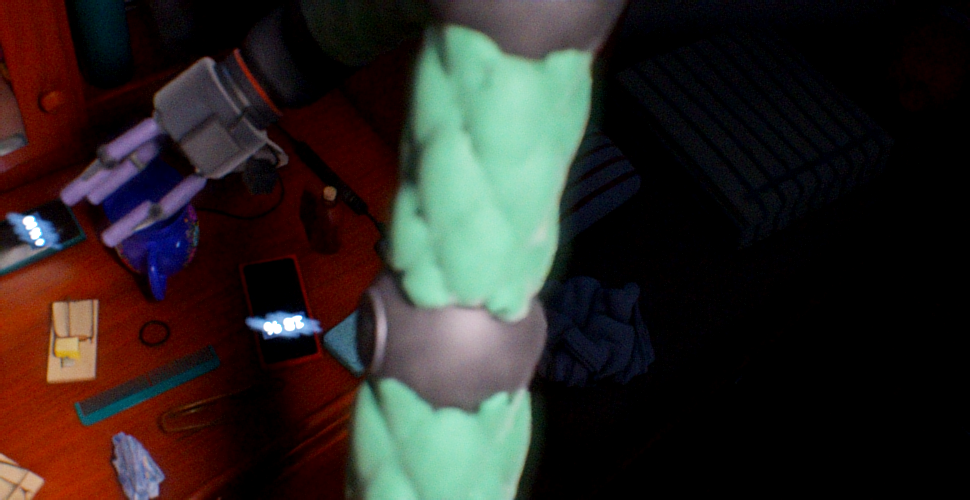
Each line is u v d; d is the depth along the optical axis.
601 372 1.337
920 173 1.819
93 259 1.077
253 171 0.800
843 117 1.719
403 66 1.165
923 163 1.829
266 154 1.190
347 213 1.194
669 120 1.614
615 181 1.503
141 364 1.008
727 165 1.569
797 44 1.985
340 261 1.145
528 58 0.404
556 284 1.405
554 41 0.400
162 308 1.056
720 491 1.964
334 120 1.291
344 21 0.608
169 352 1.024
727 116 1.644
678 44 1.900
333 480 1.138
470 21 0.396
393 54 1.172
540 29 0.392
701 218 1.605
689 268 1.527
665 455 1.775
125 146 0.701
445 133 0.419
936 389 1.946
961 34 1.815
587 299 1.389
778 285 1.568
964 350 1.845
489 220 0.429
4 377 0.966
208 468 0.953
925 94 1.808
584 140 1.511
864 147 1.688
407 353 0.451
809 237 1.633
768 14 2.026
